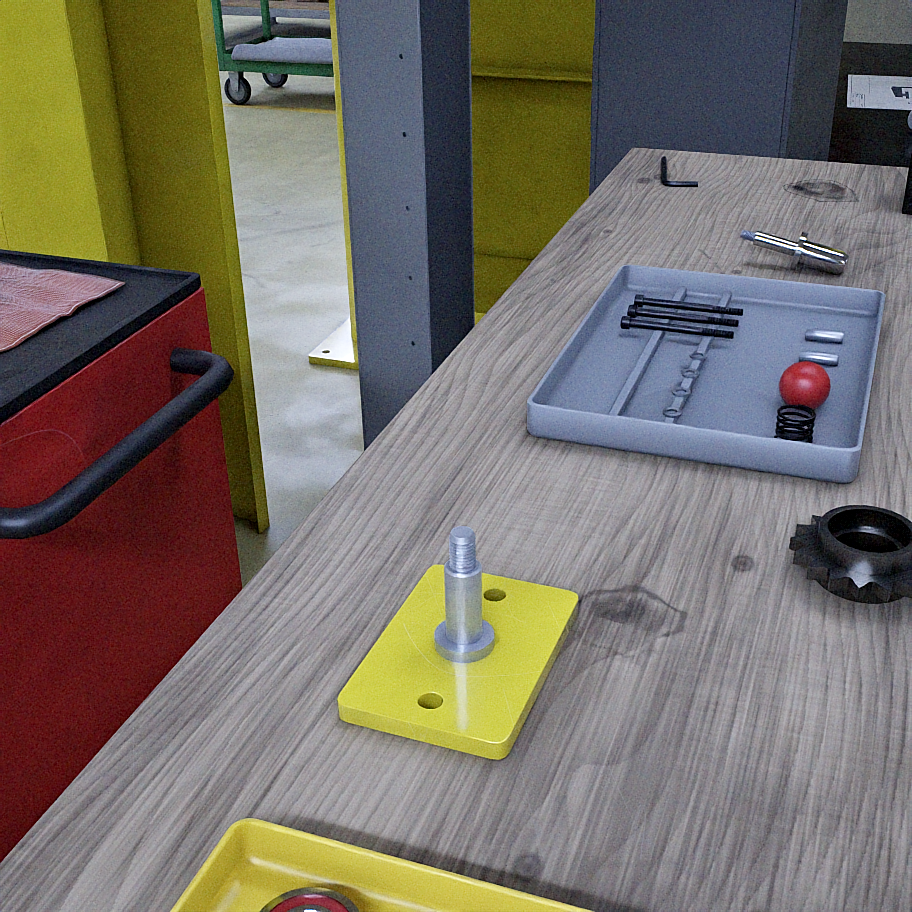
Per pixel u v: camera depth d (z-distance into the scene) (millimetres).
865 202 1166
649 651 577
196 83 1947
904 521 619
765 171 1262
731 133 1558
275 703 549
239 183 4324
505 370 853
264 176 4394
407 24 1654
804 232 998
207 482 1242
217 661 577
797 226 1108
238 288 2082
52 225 1437
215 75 1912
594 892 453
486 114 3367
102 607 1098
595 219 1138
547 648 564
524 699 533
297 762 516
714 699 546
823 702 542
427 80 1696
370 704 532
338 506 697
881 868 460
